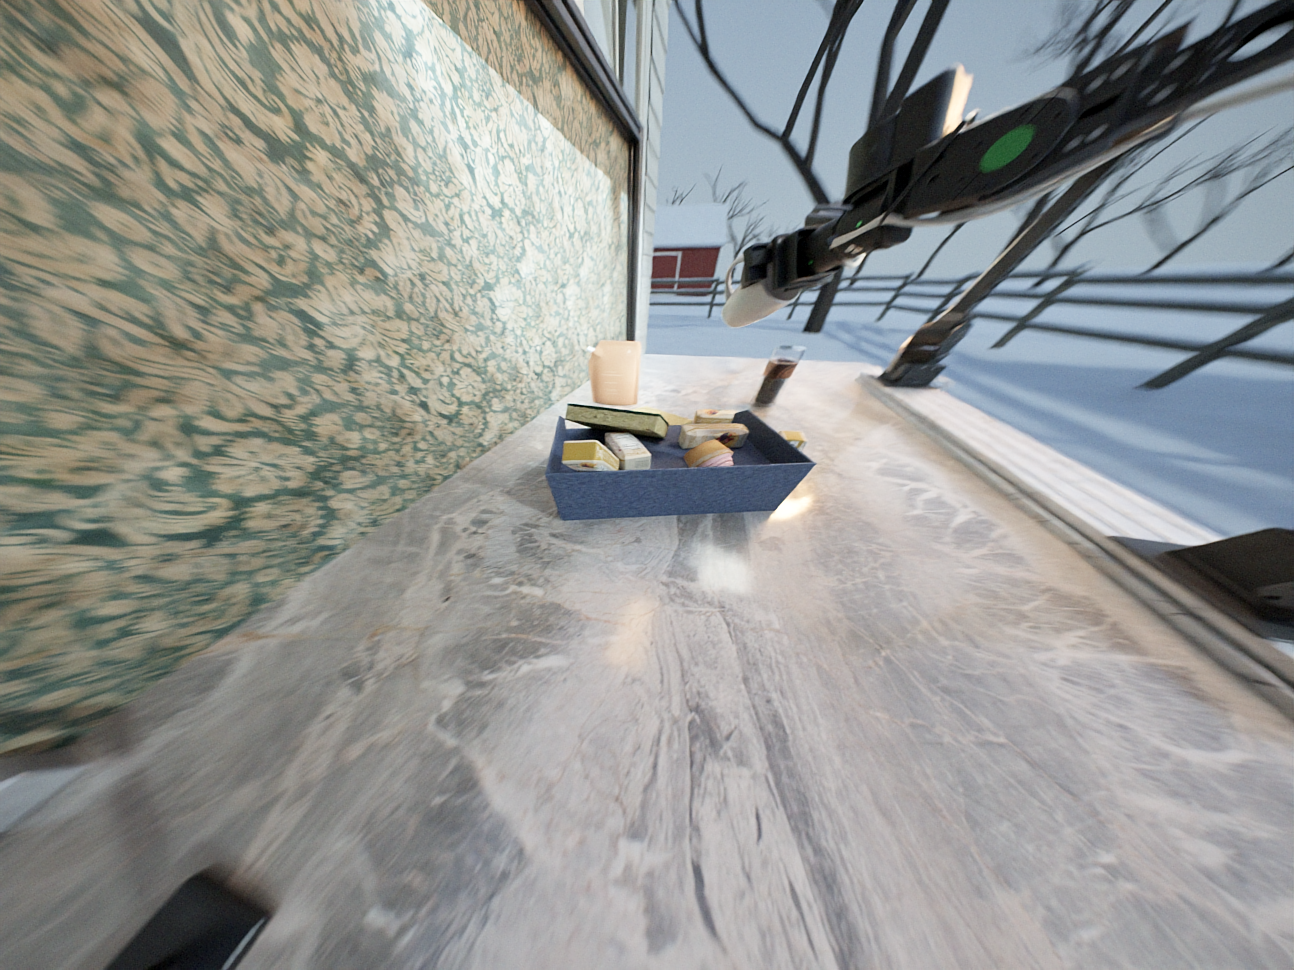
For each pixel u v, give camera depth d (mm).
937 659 251
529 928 148
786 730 212
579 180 637
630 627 276
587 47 498
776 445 397
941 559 340
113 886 159
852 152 271
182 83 187
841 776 192
